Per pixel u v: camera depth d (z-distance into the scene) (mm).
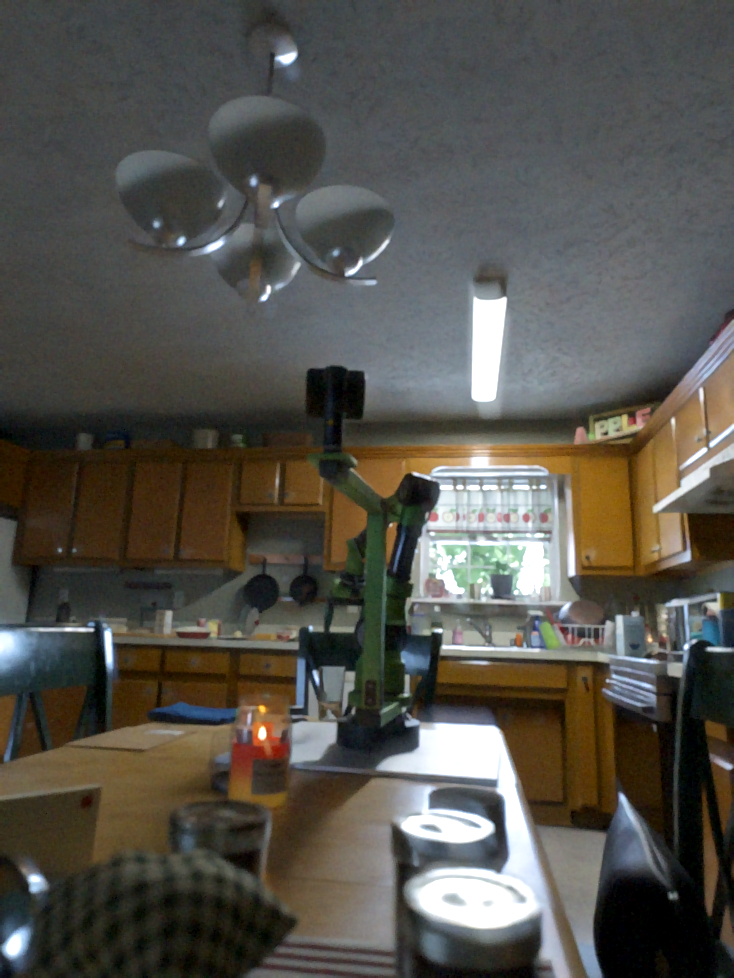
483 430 4560
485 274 2727
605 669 3412
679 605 3097
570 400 4145
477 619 4286
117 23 1639
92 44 1700
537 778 3532
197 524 4378
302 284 2852
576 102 1835
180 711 1603
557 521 4348
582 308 2982
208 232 2497
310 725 1535
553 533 4411
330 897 578
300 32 1647
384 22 1613
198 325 3274
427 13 1586
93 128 1990
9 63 1767
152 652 3911
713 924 1064
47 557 4493
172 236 1486
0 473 4438
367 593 1148
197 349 3559
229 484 4407
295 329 3283
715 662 1173
